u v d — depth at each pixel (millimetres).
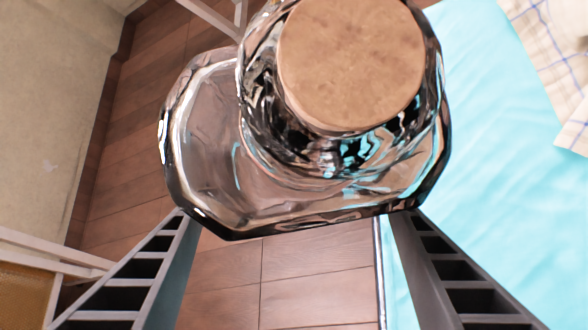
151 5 2763
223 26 1907
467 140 349
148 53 2650
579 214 285
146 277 125
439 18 409
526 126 326
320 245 1392
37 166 2226
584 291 268
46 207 2209
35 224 2147
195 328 1587
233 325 1486
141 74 2604
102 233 2212
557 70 326
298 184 85
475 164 338
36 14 2432
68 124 2418
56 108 2386
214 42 2235
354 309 1243
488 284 110
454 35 393
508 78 348
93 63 2646
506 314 100
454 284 110
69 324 101
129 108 2536
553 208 295
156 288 109
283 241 1489
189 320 1620
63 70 2476
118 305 114
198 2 1794
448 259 120
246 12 2060
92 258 1773
